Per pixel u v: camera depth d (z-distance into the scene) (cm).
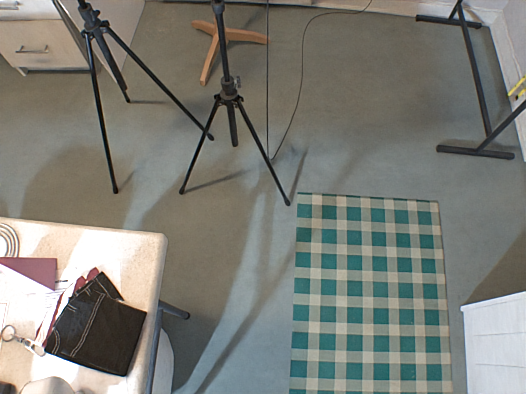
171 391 123.0
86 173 154.9
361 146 159.0
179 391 123.0
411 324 130.8
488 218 146.3
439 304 133.3
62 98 170.5
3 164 157.2
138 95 170.2
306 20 188.2
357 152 157.9
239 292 136.2
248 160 156.6
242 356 127.6
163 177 153.9
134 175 154.4
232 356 127.6
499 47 180.4
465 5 181.1
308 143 159.6
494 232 144.0
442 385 122.5
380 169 154.9
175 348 128.6
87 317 60.2
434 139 160.5
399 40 183.3
